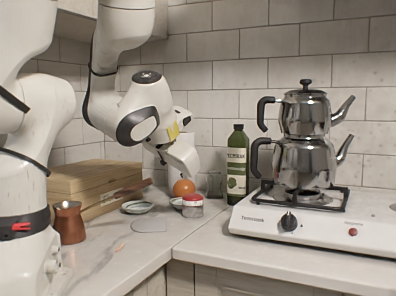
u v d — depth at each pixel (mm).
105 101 859
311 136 936
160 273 915
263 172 1317
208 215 1110
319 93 925
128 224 1034
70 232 887
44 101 672
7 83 604
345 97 1177
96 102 867
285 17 1227
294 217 852
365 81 1148
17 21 579
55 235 718
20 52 597
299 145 927
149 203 1172
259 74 1285
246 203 960
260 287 831
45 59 1299
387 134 1138
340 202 964
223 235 946
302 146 923
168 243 895
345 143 1004
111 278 721
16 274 599
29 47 603
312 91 928
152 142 948
